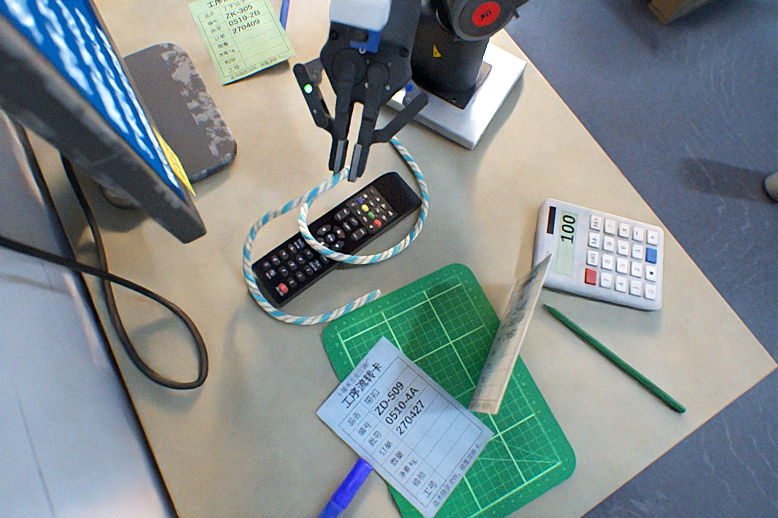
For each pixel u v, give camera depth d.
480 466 0.398
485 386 0.383
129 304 0.432
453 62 0.458
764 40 1.582
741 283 1.279
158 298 0.420
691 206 1.352
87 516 0.298
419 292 0.447
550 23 1.557
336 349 0.425
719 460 1.122
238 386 0.413
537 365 0.433
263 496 0.385
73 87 0.205
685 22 1.591
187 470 0.389
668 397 0.422
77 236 0.451
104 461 0.344
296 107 0.513
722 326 0.455
